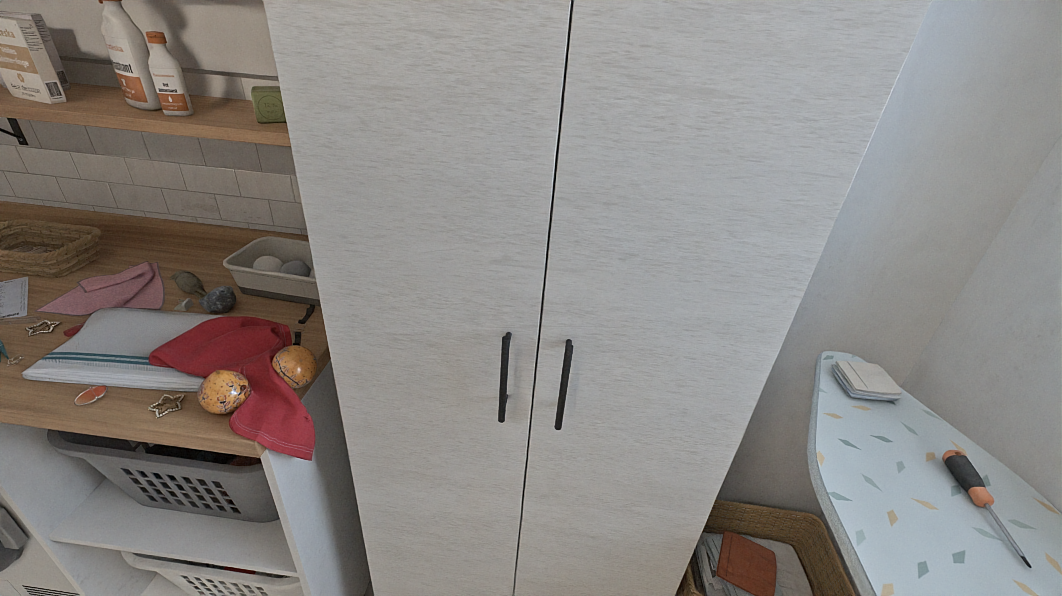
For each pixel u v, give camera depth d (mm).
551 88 569
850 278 1233
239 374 870
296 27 567
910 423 987
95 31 1138
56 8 1122
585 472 904
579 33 536
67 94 1101
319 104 610
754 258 648
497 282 714
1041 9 918
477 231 675
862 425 973
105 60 1165
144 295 1157
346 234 702
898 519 798
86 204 1383
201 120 994
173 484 1094
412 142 621
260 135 963
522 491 955
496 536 1041
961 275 1196
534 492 951
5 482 1022
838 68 525
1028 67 965
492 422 865
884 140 1061
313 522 1073
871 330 1302
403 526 1062
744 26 516
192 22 1102
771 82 539
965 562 743
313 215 692
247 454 836
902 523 792
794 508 1693
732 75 540
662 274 676
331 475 1138
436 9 541
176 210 1358
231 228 1351
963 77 986
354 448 946
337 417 1133
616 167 607
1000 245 1124
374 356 817
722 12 511
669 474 881
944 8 932
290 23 566
